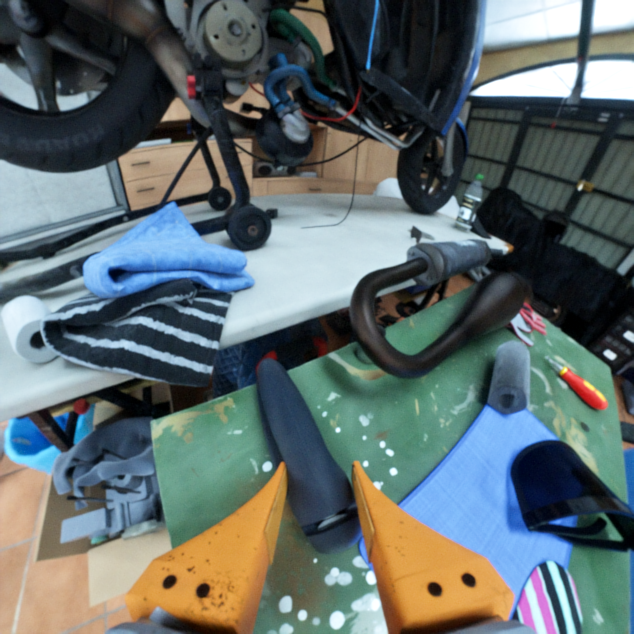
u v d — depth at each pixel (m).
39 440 0.394
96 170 0.724
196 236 0.295
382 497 0.082
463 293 0.441
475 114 1.612
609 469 0.128
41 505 0.352
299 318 0.264
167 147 0.877
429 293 0.767
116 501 0.226
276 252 0.365
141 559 0.226
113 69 0.177
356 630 0.069
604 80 0.639
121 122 0.216
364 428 0.200
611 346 0.905
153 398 0.515
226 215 0.329
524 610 0.061
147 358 0.159
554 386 0.237
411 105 0.355
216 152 1.054
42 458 0.309
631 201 0.807
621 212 0.896
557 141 1.108
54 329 0.124
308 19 0.711
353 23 0.212
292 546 0.112
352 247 0.413
